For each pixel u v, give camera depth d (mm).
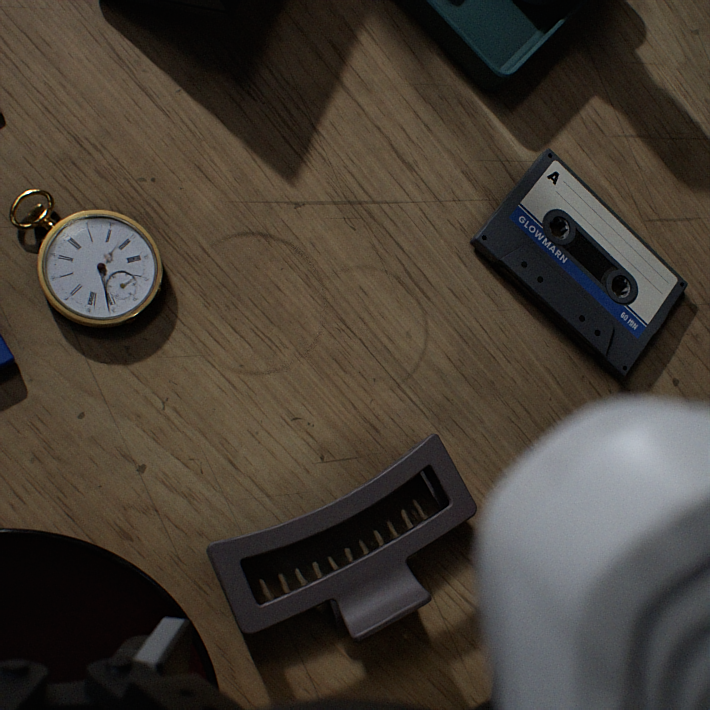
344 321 421
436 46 451
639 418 66
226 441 397
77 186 384
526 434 449
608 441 64
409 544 394
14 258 373
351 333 422
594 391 465
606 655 60
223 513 394
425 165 443
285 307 412
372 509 418
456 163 449
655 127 494
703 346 492
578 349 464
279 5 424
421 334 434
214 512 393
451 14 451
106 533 376
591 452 65
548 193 455
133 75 397
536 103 468
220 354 400
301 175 420
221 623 389
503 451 444
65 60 387
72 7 390
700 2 513
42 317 375
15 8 382
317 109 426
